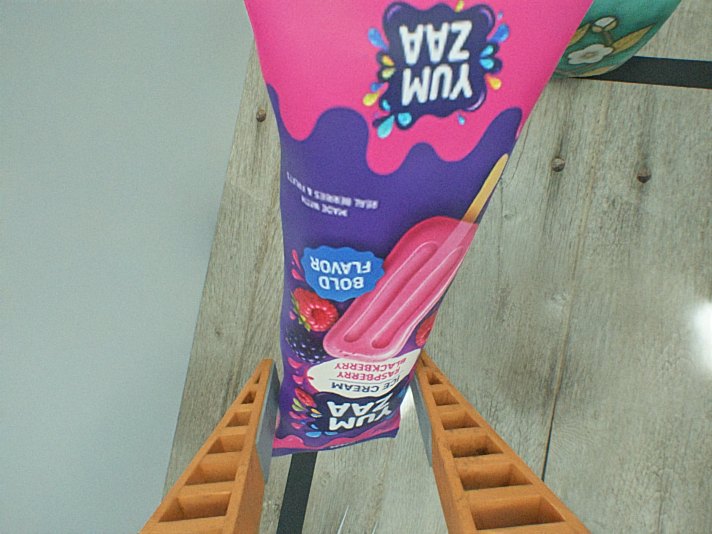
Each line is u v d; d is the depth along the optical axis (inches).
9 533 8.82
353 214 3.20
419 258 3.67
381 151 2.91
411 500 12.36
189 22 11.37
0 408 8.18
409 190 3.11
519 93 2.97
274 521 13.13
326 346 4.45
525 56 2.85
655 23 8.98
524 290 12.16
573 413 11.68
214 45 12.55
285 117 2.90
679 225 11.50
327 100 2.71
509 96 2.96
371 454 12.69
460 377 12.34
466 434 4.87
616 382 11.53
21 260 8.08
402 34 2.62
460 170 3.14
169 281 12.41
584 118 12.18
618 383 11.51
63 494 10.00
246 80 14.42
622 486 11.32
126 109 9.85
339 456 12.87
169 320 12.72
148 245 11.32
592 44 9.70
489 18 2.72
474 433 4.87
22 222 7.97
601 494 11.40
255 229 13.96
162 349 12.64
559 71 11.05
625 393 11.46
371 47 2.60
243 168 14.21
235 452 4.92
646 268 11.58
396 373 5.03
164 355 12.78
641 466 11.26
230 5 12.96
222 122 13.60
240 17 13.57
